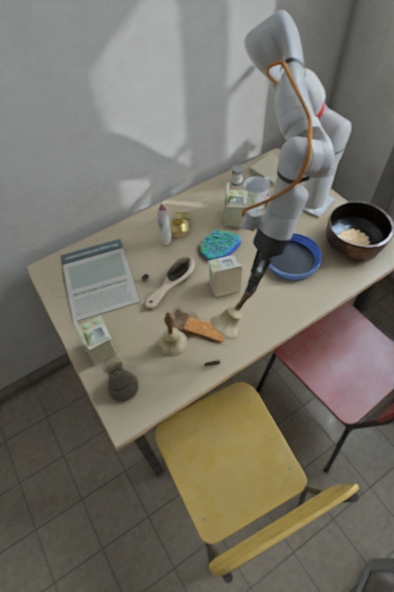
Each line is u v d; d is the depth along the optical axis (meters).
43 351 1.778
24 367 1.781
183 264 1.244
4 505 1.591
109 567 1.453
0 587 1.432
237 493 1.170
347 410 1.293
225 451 1.240
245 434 1.267
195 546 1.478
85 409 1.805
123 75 1.108
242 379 1.849
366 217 1.333
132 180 1.388
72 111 1.099
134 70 1.115
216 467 1.214
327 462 1.542
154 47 1.100
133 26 1.030
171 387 1.062
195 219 1.419
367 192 1.748
